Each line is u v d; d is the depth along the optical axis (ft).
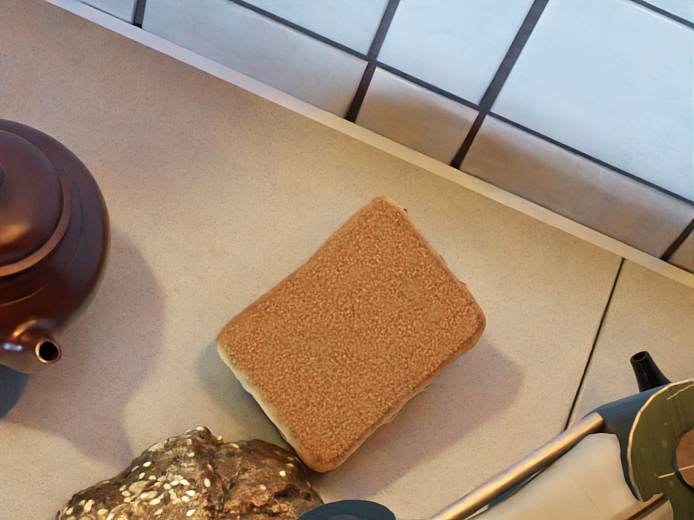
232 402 2.462
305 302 2.389
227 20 2.592
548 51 2.382
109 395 2.428
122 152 2.604
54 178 2.248
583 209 2.670
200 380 2.467
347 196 2.653
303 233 2.608
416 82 2.561
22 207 2.204
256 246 2.582
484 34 2.402
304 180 2.650
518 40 2.395
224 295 2.534
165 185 2.595
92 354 2.450
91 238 2.303
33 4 2.687
